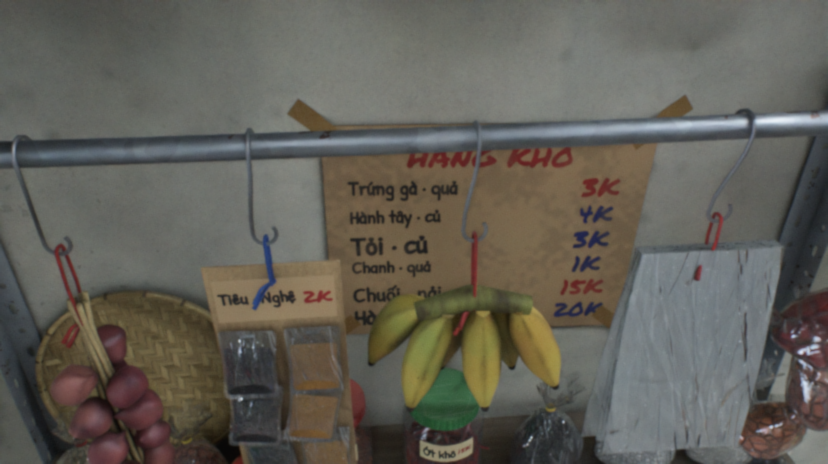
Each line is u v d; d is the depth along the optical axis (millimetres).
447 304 454
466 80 727
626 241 858
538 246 850
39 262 802
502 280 874
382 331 515
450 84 728
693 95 761
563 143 412
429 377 505
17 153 385
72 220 776
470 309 459
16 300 820
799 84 766
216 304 469
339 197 786
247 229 803
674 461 926
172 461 559
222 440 929
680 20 713
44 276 813
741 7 712
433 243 833
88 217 775
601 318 924
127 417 498
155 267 820
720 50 735
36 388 897
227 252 818
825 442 1120
